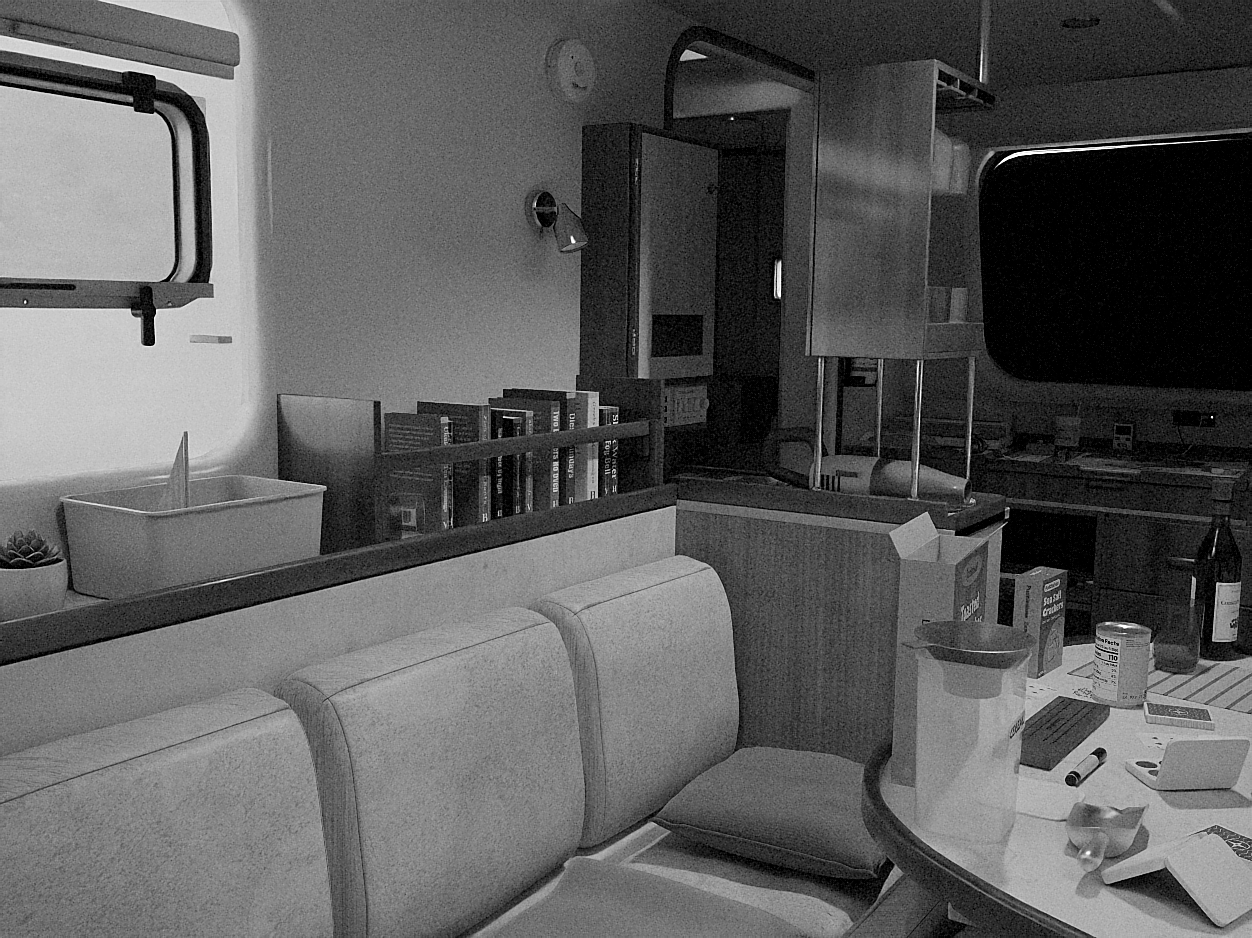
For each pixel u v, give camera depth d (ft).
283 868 4.525
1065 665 6.648
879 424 7.925
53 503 5.015
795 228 11.539
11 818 3.759
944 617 4.777
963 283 12.054
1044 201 11.450
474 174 6.987
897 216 6.726
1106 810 4.674
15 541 4.541
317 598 5.292
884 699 7.104
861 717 7.196
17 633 4.171
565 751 5.981
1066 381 11.992
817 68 10.324
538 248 7.530
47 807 3.851
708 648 7.130
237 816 4.375
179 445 5.252
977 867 4.209
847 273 6.918
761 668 7.533
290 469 5.918
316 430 5.793
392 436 6.457
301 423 5.845
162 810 4.139
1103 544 10.227
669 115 8.599
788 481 7.529
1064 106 10.935
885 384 12.407
